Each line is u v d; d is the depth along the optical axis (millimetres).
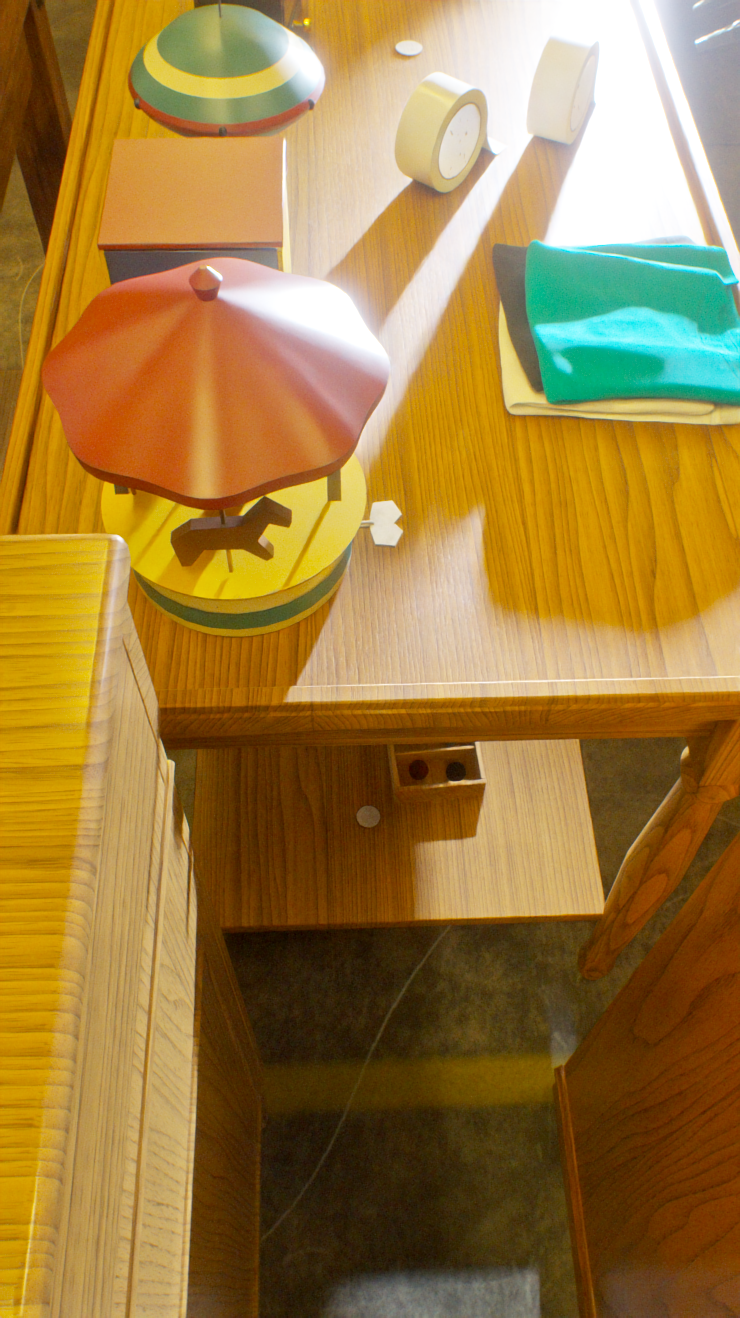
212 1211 677
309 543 704
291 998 1356
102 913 370
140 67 927
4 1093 283
